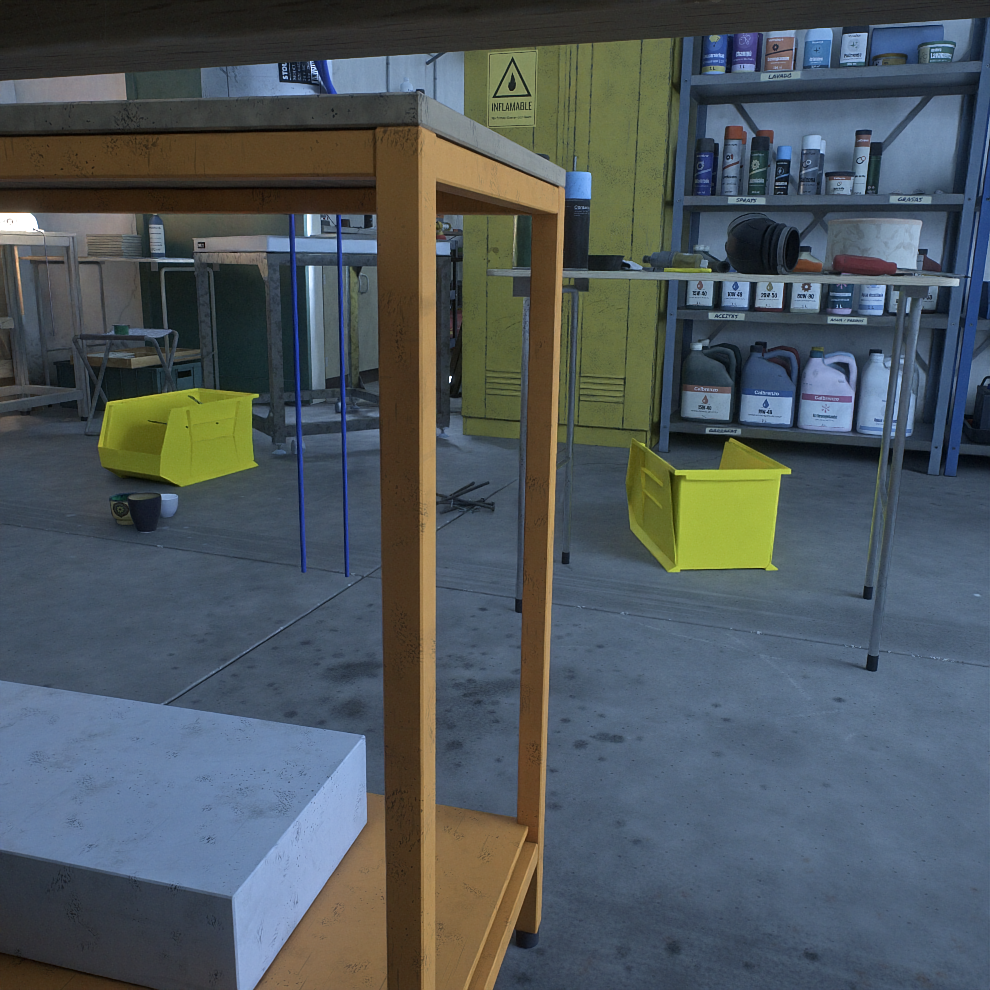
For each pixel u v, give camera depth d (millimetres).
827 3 204
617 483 3097
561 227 819
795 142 3624
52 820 779
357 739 919
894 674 1675
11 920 754
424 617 523
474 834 938
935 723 1497
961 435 3414
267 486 2975
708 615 1942
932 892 1091
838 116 3553
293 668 1658
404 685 532
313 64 644
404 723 538
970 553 2398
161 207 901
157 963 723
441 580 2127
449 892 851
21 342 4133
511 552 2341
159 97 4515
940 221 3512
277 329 3303
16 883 743
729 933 1018
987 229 3076
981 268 3106
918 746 1424
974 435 3270
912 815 1244
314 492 2909
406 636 525
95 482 2988
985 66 2978
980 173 3420
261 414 4340
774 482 2183
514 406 3794
